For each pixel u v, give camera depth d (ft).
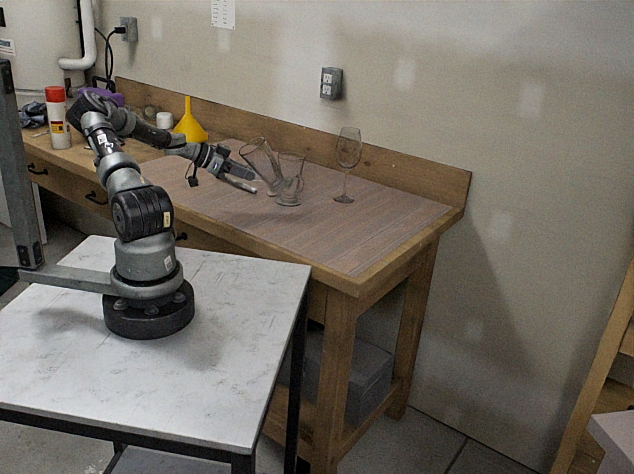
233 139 7.282
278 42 6.546
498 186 5.528
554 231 5.341
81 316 3.391
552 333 5.700
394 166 6.057
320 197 5.694
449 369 6.641
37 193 9.851
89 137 3.417
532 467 6.393
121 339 3.222
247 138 7.233
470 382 6.521
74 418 2.681
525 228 5.505
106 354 3.092
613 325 3.851
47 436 6.290
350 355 4.924
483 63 5.214
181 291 3.462
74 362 3.011
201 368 3.050
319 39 6.198
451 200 5.784
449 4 5.219
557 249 5.381
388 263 4.536
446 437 6.756
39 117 7.165
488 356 6.254
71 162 6.102
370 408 5.967
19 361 2.981
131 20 7.810
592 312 5.378
